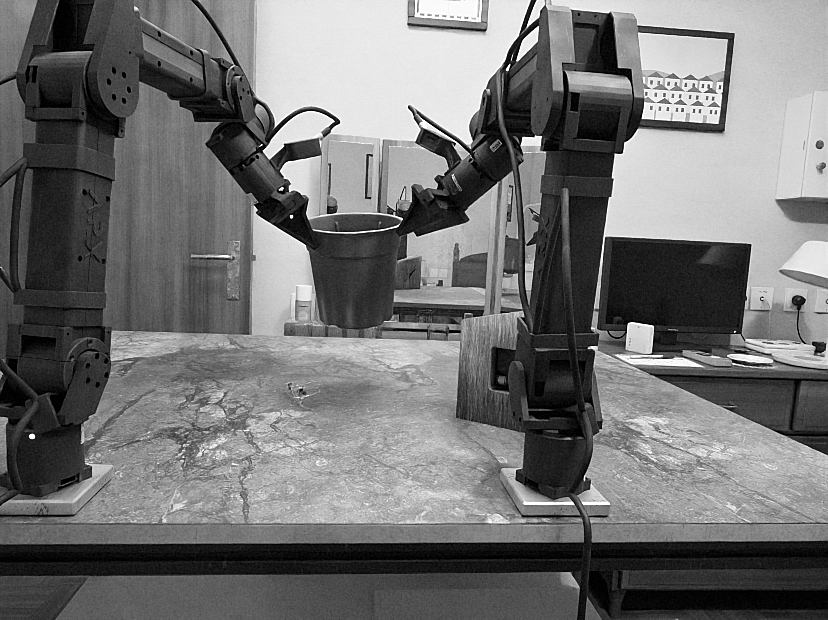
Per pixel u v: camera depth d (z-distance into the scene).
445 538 0.530
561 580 1.542
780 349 1.929
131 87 0.559
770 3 1.984
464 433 0.783
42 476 0.515
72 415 0.518
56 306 0.522
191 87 0.685
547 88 0.519
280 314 1.990
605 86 0.512
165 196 1.767
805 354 1.868
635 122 0.523
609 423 0.859
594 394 0.580
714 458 0.731
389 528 0.524
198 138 1.752
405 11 1.904
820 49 2.015
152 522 0.505
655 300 1.920
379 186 1.963
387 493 0.585
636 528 0.547
